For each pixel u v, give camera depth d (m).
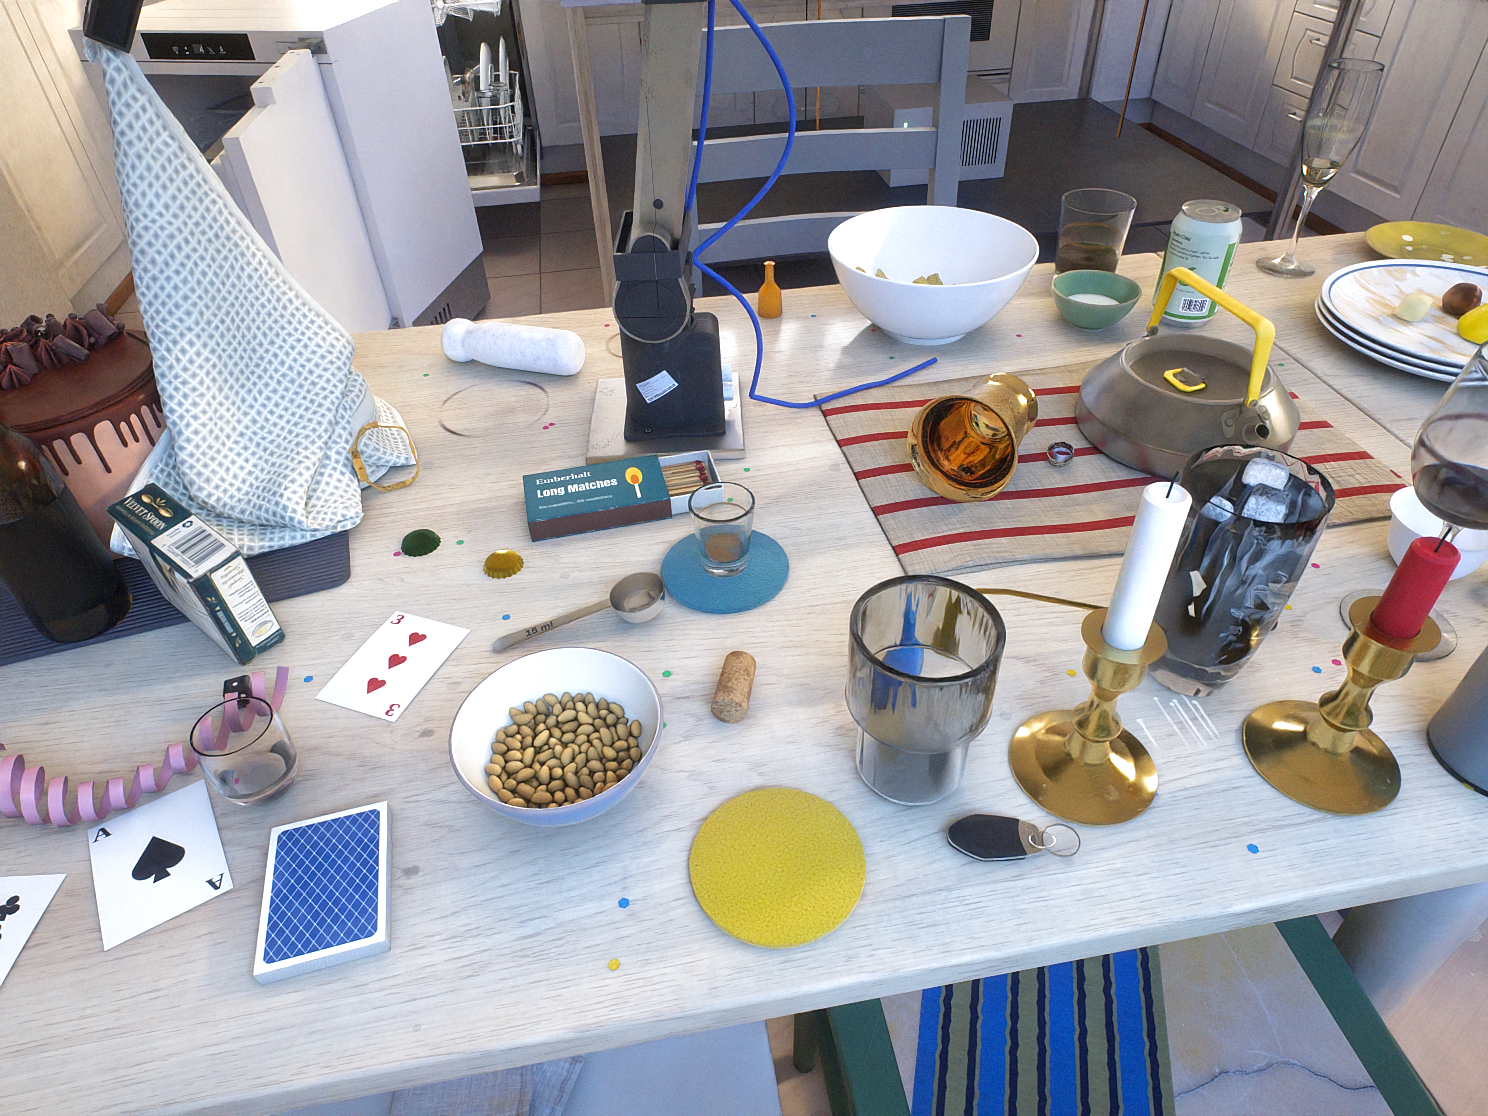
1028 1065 0.697
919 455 0.763
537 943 0.483
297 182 1.753
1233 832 0.521
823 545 0.725
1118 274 0.996
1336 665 0.615
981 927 0.483
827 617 0.663
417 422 0.881
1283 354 0.934
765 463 0.813
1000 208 2.663
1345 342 0.912
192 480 0.713
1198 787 0.545
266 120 1.632
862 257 1.022
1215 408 0.744
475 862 0.520
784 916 0.485
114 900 0.507
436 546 0.736
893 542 0.722
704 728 0.589
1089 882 0.501
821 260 2.993
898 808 0.540
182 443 0.701
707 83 0.724
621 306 0.749
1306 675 0.609
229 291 0.710
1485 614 0.647
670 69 0.658
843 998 0.473
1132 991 0.736
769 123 3.371
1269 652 0.625
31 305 2.265
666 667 0.630
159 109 0.652
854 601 0.675
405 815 0.545
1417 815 0.526
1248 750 0.560
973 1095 0.682
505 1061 0.452
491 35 3.709
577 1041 0.452
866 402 0.878
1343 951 0.800
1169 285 0.807
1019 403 0.761
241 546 0.711
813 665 0.628
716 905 0.491
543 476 0.770
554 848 0.526
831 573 0.699
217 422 0.718
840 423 0.854
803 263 2.979
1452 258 1.088
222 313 0.706
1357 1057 0.696
